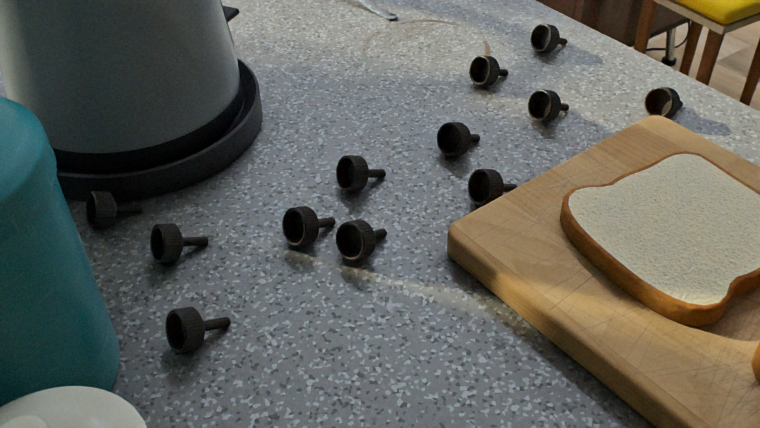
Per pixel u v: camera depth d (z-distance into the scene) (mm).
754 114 563
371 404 376
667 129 519
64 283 331
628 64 621
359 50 647
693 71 2365
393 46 651
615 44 647
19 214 293
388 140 546
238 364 396
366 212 486
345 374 390
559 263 423
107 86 459
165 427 368
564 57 632
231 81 524
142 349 405
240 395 381
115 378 391
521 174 513
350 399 378
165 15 454
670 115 552
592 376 386
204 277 445
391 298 429
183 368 395
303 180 512
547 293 406
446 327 413
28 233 303
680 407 351
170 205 495
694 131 548
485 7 704
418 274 443
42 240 312
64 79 455
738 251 409
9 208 288
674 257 407
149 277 445
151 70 463
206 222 482
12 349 316
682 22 2253
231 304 428
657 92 560
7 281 300
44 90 463
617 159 494
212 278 444
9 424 261
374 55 640
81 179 484
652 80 602
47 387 339
